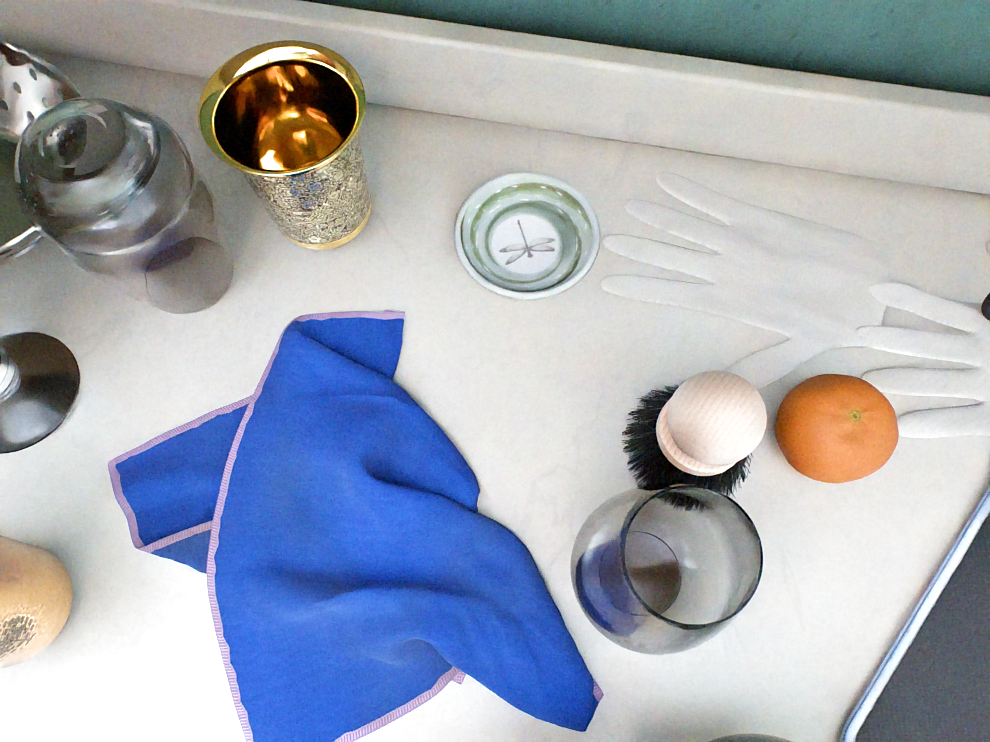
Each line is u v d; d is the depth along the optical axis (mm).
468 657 361
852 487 422
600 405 440
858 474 391
